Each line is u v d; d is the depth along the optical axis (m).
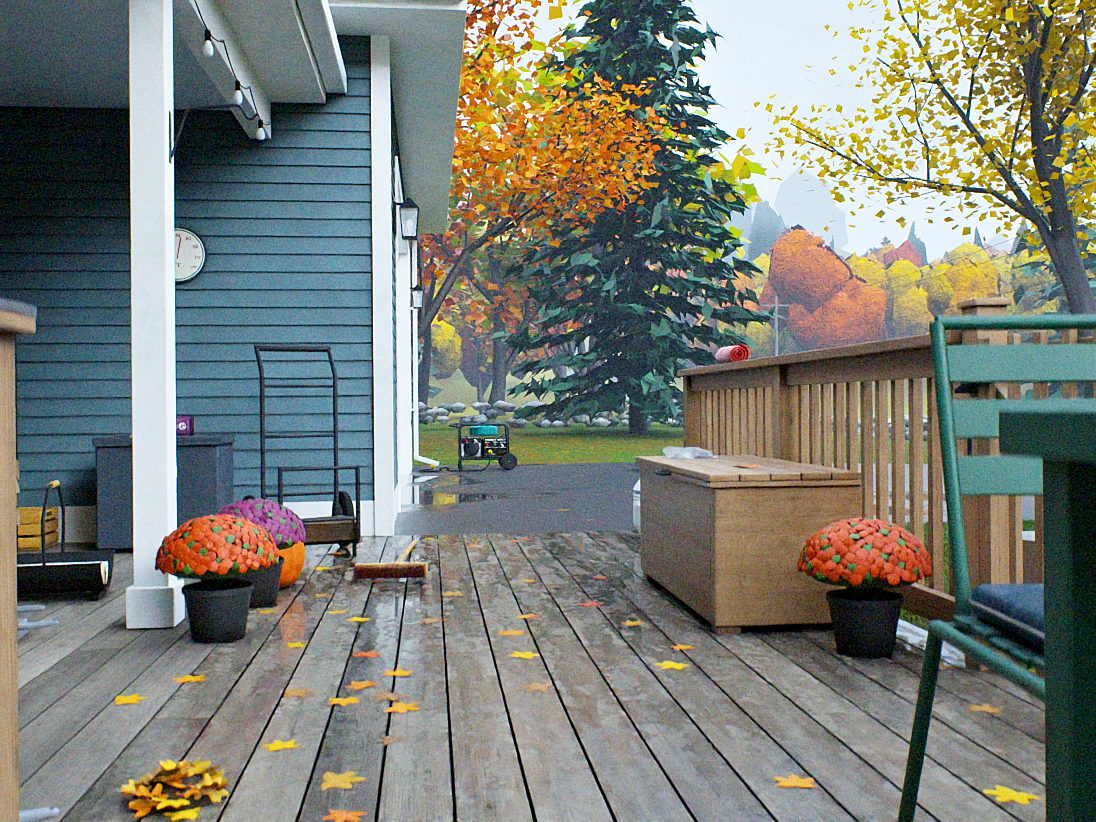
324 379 6.247
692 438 6.382
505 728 2.505
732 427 5.648
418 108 7.818
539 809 2.000
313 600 4.192
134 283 3.690
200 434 6.170
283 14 4.822
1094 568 0.880
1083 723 0.879
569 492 9.263
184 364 6.160
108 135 6.115
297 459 6.224
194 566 3.335
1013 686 2.832
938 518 3.405
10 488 1.161
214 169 6.181
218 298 6.179
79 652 3.328
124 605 4.121
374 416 6.253
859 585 3.103
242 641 3.465
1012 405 1.550
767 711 2.625
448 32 6.233
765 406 5.099
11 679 1.159
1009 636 1.351
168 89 3.749
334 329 6.252
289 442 6.219
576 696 2.776
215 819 1.967
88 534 6.093
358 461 6.260
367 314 6.272
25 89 5.742
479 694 2.803
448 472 12.216
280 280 6.217
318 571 4.932
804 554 3.226
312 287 6.233
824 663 3.103
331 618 3.830
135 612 3.669
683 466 3.941
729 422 5.769
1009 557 2.822
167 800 2.004
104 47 5.088
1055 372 1.561
